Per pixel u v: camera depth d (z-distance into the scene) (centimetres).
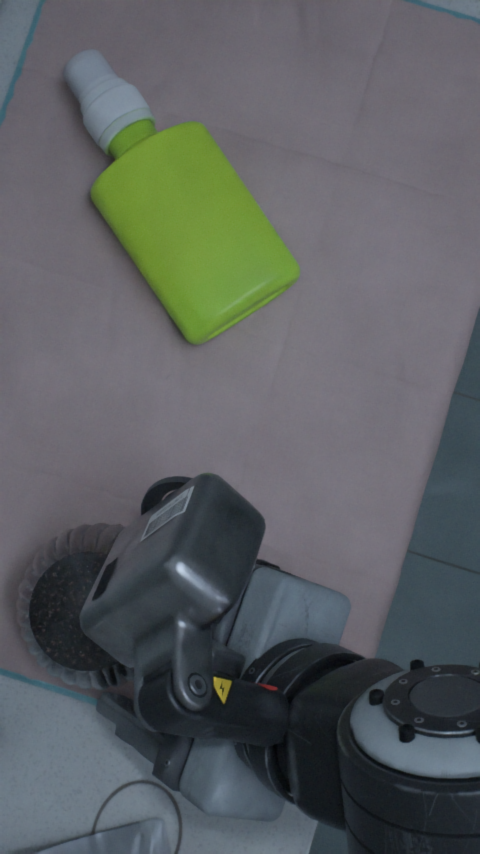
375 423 63.1
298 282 64.3
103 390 63.5
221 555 39.5
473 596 148.9
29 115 65.6
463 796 33.0
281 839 60.3
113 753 60.9
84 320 64.0
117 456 63.0
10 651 61.6
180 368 63.6
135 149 61.2
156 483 43.9
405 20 66.4
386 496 62.4
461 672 38.1
